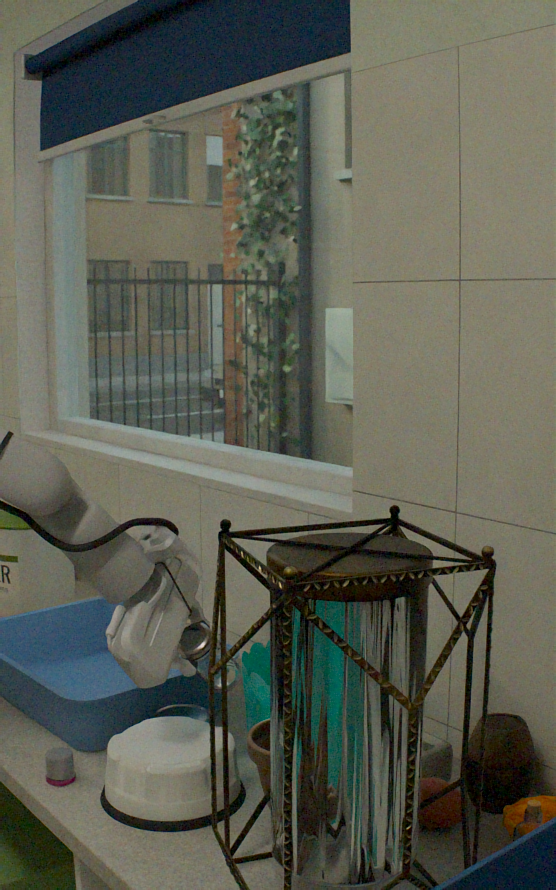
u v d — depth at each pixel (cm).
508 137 111.4
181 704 134.5
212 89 167.0
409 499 130.9
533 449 113.5
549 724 114.7
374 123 128.9
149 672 107.7
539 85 106.8
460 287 120.0
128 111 190.5
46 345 236.0
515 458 115.8
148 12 176.1
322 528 100.1
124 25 184.0
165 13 177.9
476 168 115.8
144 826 109.7
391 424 132.3
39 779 121.7
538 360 111.6
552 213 107.7
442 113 119.1
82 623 169.2
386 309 130.9
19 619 161.2
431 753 116.1
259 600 160.9
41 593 179.7
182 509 177.4
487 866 80.5
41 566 179.0
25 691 139.0
